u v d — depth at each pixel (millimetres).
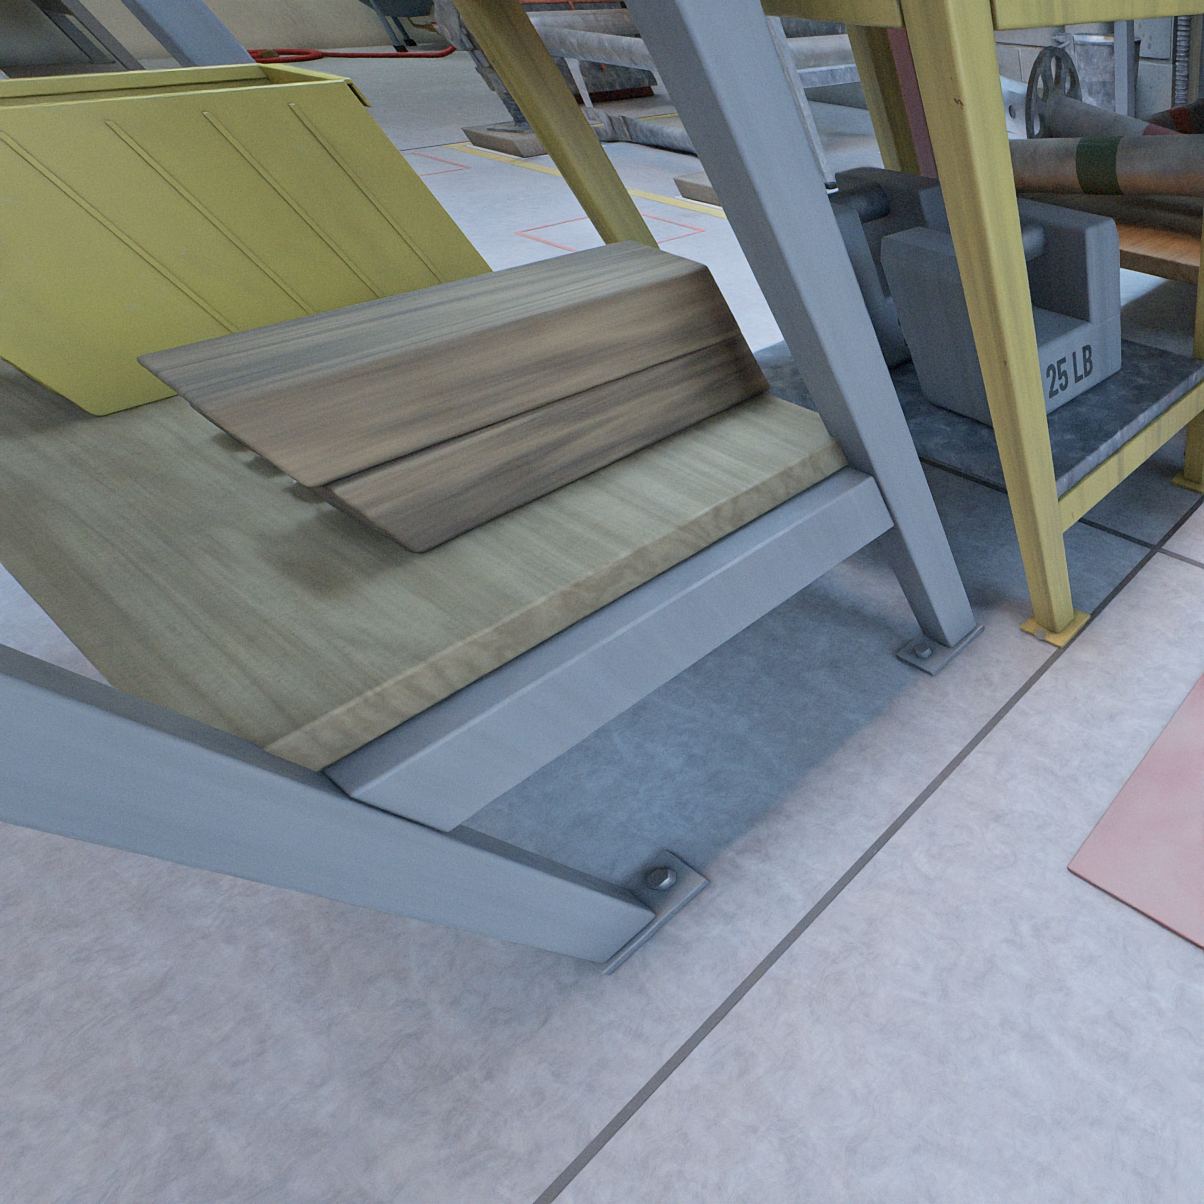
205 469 331
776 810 430
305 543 294
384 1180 299
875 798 438
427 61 2655
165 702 233
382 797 240
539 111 384
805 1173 305
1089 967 370
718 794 437
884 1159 309
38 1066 324
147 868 392
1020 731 479
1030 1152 312
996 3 242
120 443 345
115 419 360
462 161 1568
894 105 567
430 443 280
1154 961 373
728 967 364
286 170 380
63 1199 291
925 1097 326
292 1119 313
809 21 1681
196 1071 325
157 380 372
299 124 378
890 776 450
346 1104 317
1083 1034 347
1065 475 451
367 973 357
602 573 291
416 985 354
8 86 354
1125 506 676
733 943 373
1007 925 384
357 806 232
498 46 360
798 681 505
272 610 265
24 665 170
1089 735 478
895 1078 331
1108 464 493
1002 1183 304
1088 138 639
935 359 467
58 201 326
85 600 266
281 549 291
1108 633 550
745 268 1124
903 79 597
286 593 272
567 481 329
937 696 499
